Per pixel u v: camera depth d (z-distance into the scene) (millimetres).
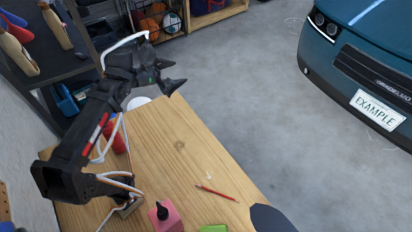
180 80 766
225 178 960
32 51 1410
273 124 2225
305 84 2531
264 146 2085
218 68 2677
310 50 2020
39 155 1020
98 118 587
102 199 912
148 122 1122
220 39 2988
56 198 548
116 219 870
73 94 1705
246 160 2004
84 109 597
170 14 2819
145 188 936
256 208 804
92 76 1841
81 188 539
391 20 1642
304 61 2146
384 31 1619
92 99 615
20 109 1154
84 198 562
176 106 1180
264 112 2308
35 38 1479
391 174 1949
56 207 897
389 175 1944
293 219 1735
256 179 1907
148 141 1061
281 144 2098
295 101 2392
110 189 706
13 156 820
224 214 880
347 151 2064
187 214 879
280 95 2439
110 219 870
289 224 745
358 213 1769
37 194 832
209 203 902
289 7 3414
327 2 1875
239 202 905
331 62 1872
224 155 1021
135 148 1040
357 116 1965
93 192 589
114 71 661
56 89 1472
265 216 775
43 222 774
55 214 885
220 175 967
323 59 1925
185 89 2484
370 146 2095
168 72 2633
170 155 1020
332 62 1859
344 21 1738
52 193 545
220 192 927
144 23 2688
